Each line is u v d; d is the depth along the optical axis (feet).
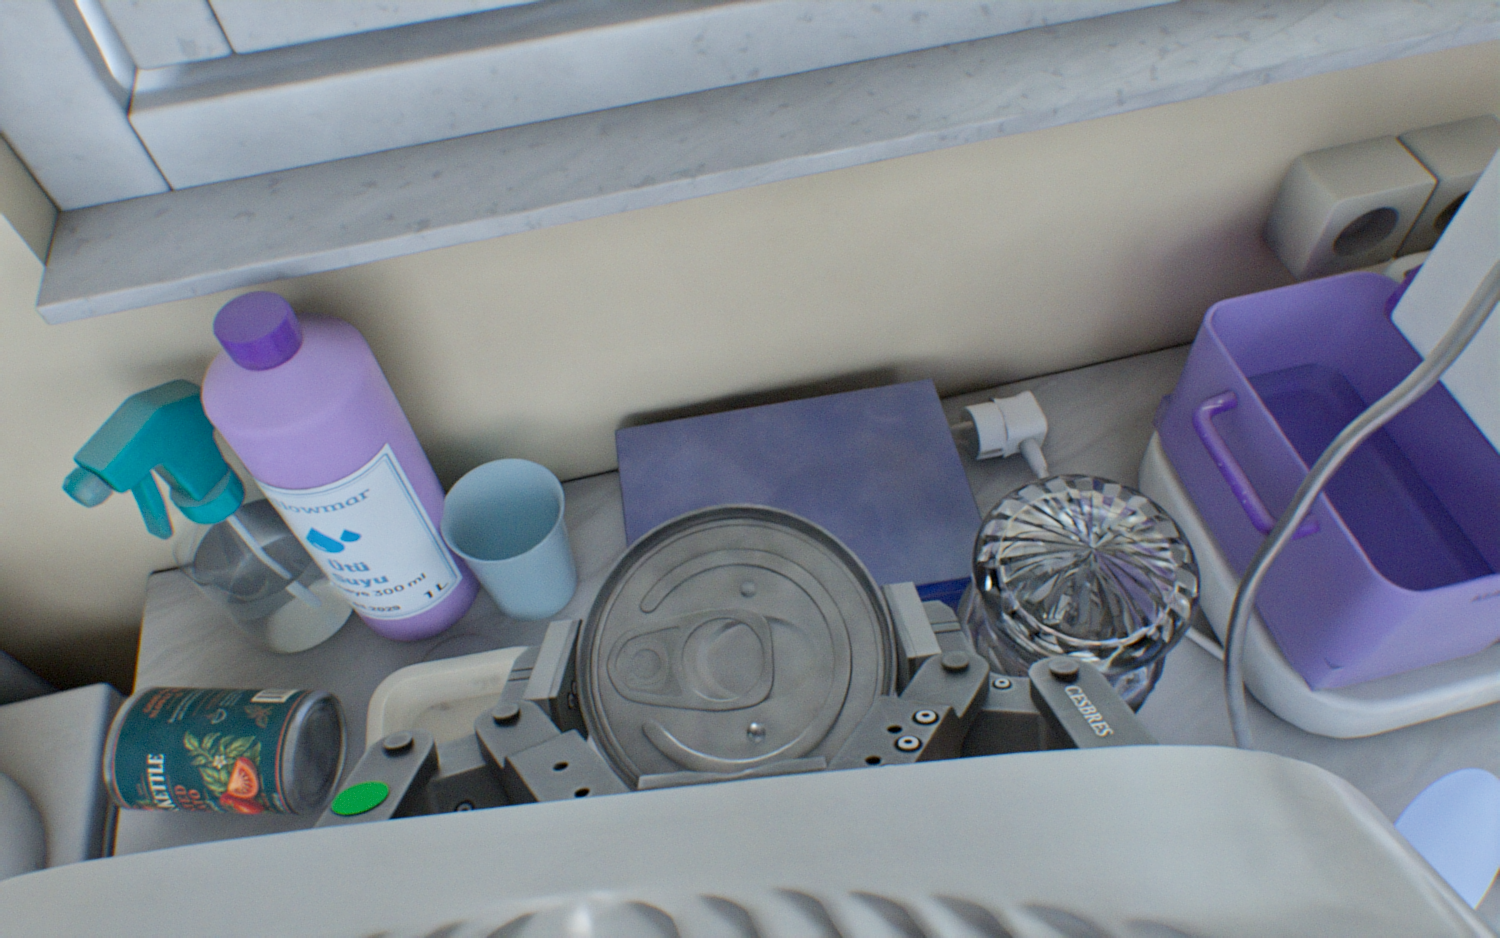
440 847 0.185
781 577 0.747
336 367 1.630
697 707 0.718
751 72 1.820
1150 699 1.997
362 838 0.190
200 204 1.711
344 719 1.997
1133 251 2.222
